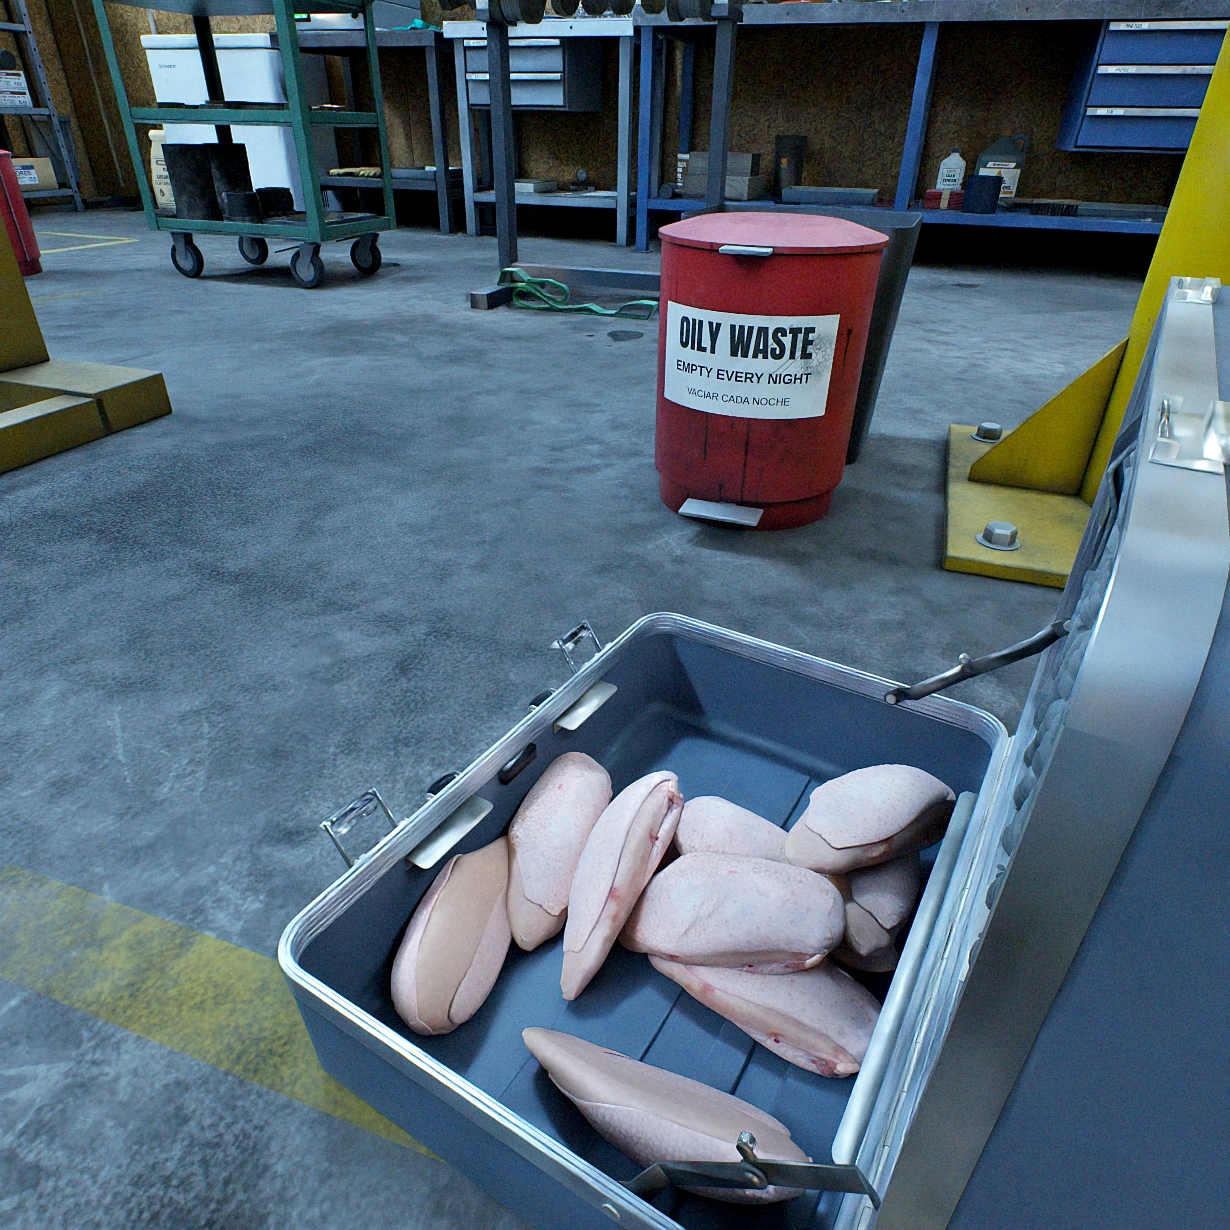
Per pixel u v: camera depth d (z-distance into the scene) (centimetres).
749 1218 43.7
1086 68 306.6
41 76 452.6
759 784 72.5
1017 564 106.1
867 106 380.0
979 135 371.4
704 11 210.4
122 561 107.5
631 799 59.4
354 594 101.1
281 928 59.3
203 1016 53.4
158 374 157.0
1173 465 19.0
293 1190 44.9
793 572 108.2
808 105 387.5
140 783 71.9
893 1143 36.2
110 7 478.0
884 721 69.7
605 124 420.6
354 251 305.8
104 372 156.5
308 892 62.1
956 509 121.1
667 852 61.9
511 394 176.5
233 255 345.8
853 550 114.1
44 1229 43.1
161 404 158.9
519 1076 49.9
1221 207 98.7
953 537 112.7
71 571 104.9
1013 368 204.1
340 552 110.8
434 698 83.2
